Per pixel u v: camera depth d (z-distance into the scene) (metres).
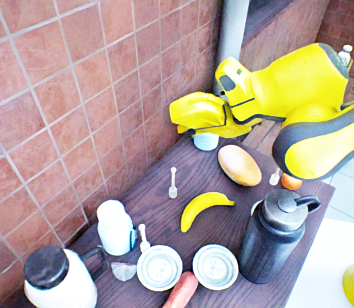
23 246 0.553
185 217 0.699
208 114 0.535
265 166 0.851
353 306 0.694
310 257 0.777
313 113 0.453
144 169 0.819
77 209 0.643
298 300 0.704
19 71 0.395
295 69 0.451
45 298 0.462
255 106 0.502
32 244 0.572
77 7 0.425
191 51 0.746
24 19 0.371
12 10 0.354
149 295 0.608
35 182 0.507
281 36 1.362
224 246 0.683
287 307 0.693
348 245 0.801
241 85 0.503
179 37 0.674
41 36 0.399
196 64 0.799
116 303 0.597
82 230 0.696
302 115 0.456
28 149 0.464
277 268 0.568
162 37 0.621
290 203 0.475
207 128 0.585
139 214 0.739
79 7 0.427
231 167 0.789
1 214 0.477
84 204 0.656
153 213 0.741
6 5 0.347
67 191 0.588
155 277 0.625
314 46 0.446
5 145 0.427
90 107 0.537
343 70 0.437
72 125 0.519
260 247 0.520
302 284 0.729
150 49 0.606
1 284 0.550
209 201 0.729
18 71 0.394
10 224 0.502
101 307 0.592
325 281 0.735
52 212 0.578
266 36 1.183
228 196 0.779
